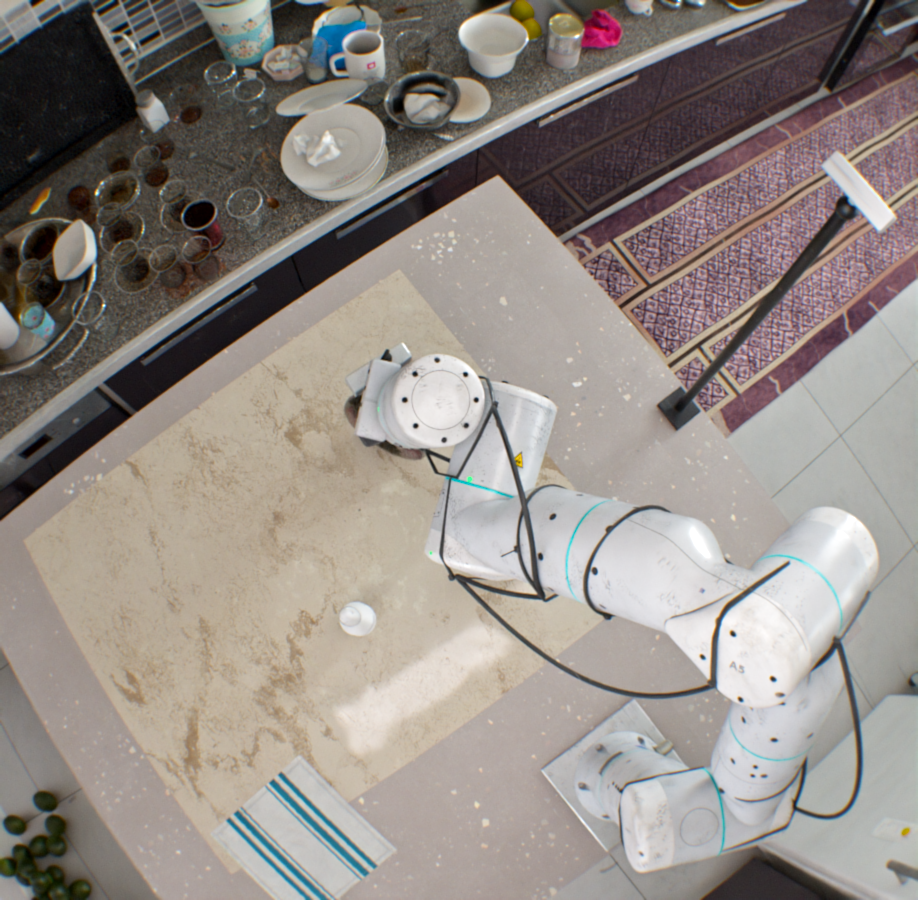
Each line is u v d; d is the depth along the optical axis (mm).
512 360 1389
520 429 843
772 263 2377
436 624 1268
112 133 1462
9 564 1284
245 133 1451
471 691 1239
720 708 1229
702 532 643
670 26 1547
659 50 1523
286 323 1406
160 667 1242
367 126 1390
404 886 1149
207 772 1195
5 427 1288
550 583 735
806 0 1650
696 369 2274
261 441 1347
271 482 1328
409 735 1219
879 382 2278
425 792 1195
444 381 809
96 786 1181
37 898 1785
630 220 2408
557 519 727
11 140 1328
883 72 2661
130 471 1332
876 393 2268
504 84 1484
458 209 1471
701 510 1319
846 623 598
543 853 1165
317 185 1375
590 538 687
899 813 1336
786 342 2303
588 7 1726
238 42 1418
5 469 1406
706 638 571
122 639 1253
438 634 1264
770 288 2352
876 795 1491
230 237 1385
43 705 1217
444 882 1151
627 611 659
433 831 1176
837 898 1411
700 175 2463
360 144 1396
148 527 1306
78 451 1561
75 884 1803
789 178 2474
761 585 561
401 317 1408
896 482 2190
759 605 543
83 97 1368
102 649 1247
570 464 1340
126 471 1332
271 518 1312
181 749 1205
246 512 1314
